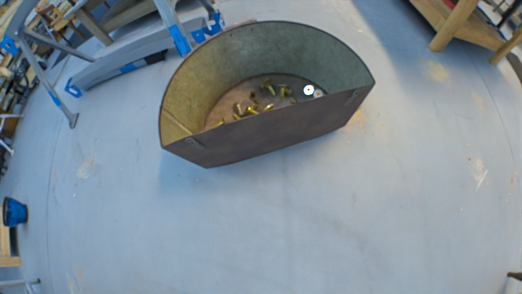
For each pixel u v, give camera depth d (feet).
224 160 1.717
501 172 1.251
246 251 1.616
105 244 1.786
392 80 1.972
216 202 1.807
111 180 2.071
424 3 1.742
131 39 3.156
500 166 1.281
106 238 1.812
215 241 1.681
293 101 1.960
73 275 1.649
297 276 1.472
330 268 1.451
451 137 1.610
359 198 1.624
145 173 2.023
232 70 1.855
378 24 2.337
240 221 1.718
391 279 1.285
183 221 1.784
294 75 2.015
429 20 1.809
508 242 0.869
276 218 1.684
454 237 1.240
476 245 1.096
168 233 1.758
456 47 2.030
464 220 1.264
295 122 1.325
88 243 1.813
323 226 1.596
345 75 1.408
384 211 1.536
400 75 1.981
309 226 1.616
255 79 2.124
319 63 1.613
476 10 1.522
